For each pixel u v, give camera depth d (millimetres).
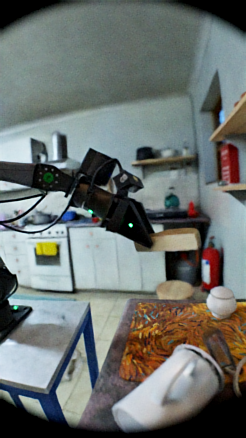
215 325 374
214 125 2057
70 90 2154
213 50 1275
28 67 1639
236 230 1252
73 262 2382
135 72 1910
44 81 1908
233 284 1332
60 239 2325
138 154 2407
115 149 2704
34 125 2941
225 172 1235
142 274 2200
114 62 1723
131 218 377
